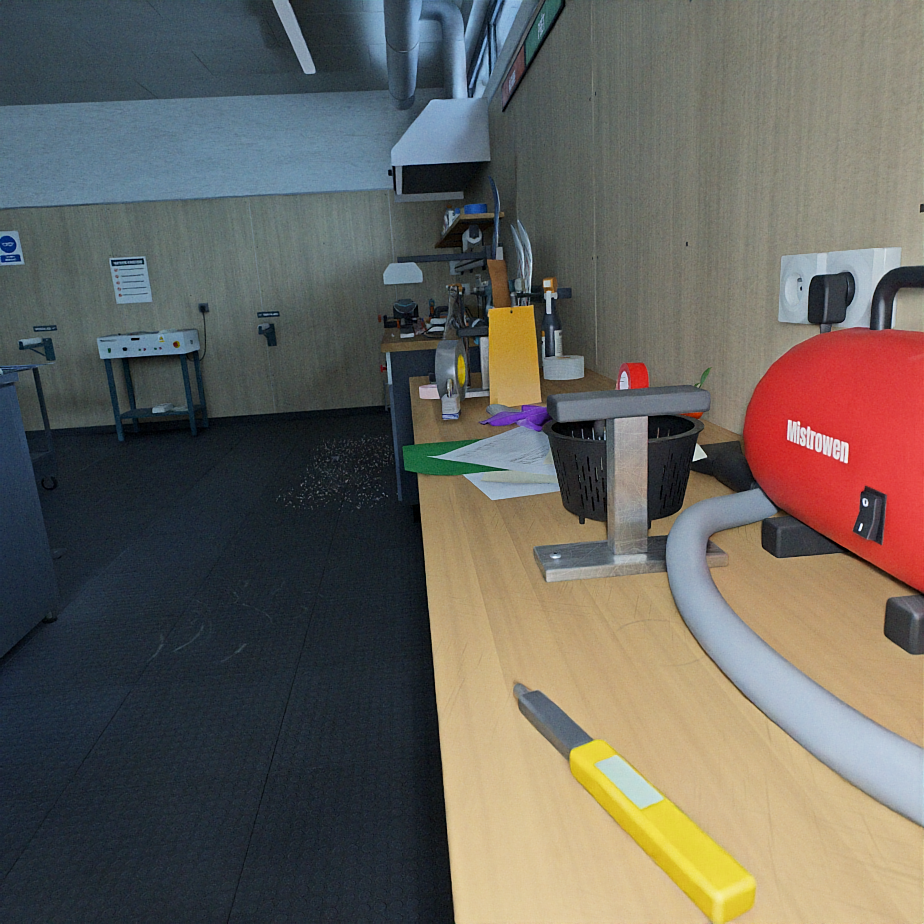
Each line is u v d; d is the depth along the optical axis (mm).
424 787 1692
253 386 6633
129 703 2124
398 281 3325
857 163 774
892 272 548
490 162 3638
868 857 308
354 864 1478
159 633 2562
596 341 1891
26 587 2504
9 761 1885
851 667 452
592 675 461
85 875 1492
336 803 1657
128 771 1815
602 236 1756
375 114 6174
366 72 5604
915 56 677
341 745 1867
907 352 493
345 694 2102
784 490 586
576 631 520
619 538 620
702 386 1228
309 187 6267
